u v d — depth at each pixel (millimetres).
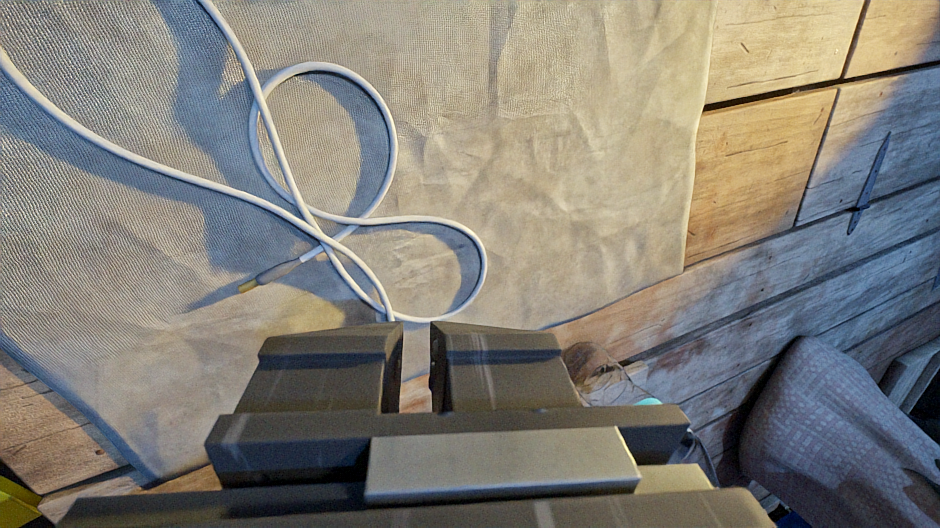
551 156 333
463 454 53
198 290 267
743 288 543
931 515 517
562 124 325
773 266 550
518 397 67
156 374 278
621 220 396
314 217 277
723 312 548
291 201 262
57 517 294
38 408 259
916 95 515
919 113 536
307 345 72
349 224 289
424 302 343
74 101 206
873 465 565
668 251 444
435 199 308
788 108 427
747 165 439
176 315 268
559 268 389
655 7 314
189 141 232
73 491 295
